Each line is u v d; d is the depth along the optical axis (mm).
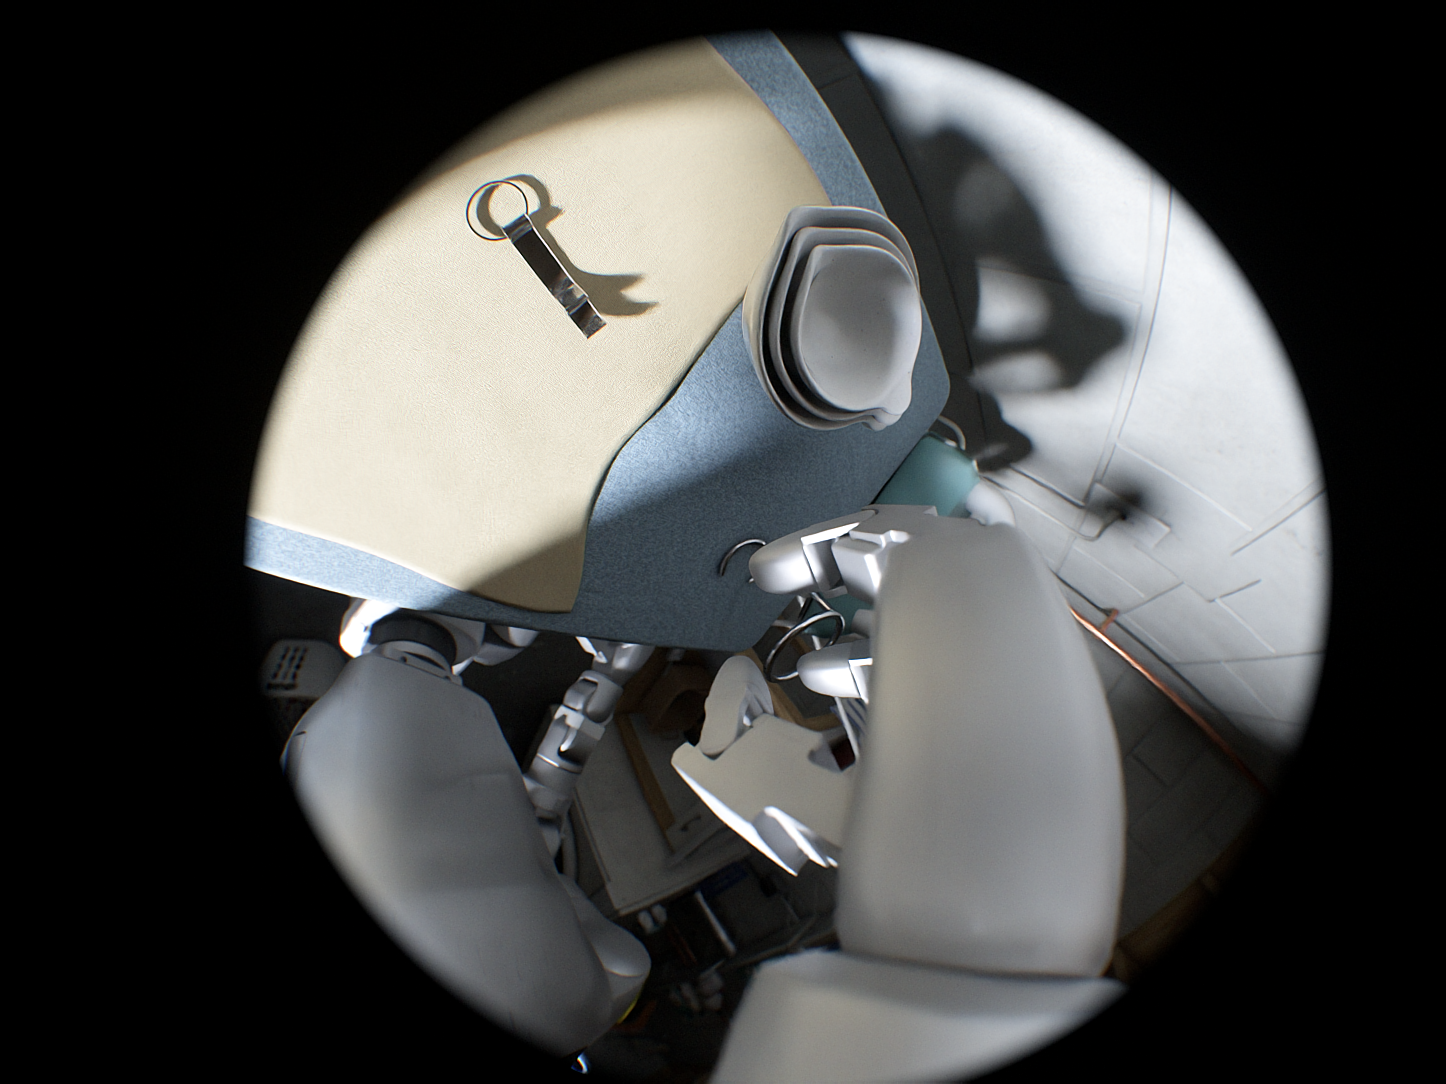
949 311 349
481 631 303
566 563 192
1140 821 729
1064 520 586
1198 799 629
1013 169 143
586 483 172
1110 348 225
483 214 73
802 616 429
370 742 120
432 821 122
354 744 109
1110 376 252
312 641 573
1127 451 313
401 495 114
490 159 59
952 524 81
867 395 166
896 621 56
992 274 255
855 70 121
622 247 113
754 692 107
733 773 73
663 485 204
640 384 158
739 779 70
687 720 1650
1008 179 154
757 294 114
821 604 240
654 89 68
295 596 499
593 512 186
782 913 1331
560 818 318
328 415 74
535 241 91
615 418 161
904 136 167
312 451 75
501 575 170
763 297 112
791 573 131
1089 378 277
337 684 125
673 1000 1256
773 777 68
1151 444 272
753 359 132
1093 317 213
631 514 202
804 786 63
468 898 104
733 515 252
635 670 433
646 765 1358
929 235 260
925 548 69
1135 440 289
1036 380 345
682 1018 1392
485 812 162
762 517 270
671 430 185
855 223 116
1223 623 346
